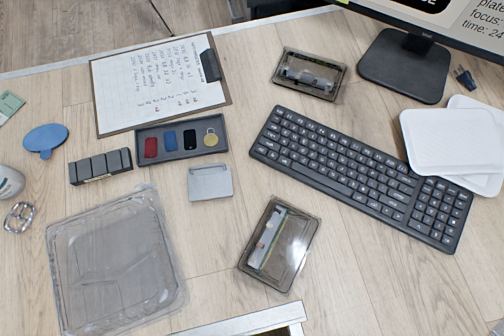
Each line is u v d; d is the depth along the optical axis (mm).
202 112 690
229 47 751
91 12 1891
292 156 626
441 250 568
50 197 629
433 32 607
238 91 707
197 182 624
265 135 643
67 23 1865
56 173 647
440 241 567
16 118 696
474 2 532
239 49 748
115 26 1848
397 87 685
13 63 1770
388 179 608
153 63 733
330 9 786
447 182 602
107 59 741
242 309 550
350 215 603
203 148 655
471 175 623
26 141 664
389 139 657
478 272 562
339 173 617
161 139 665
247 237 593
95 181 639
